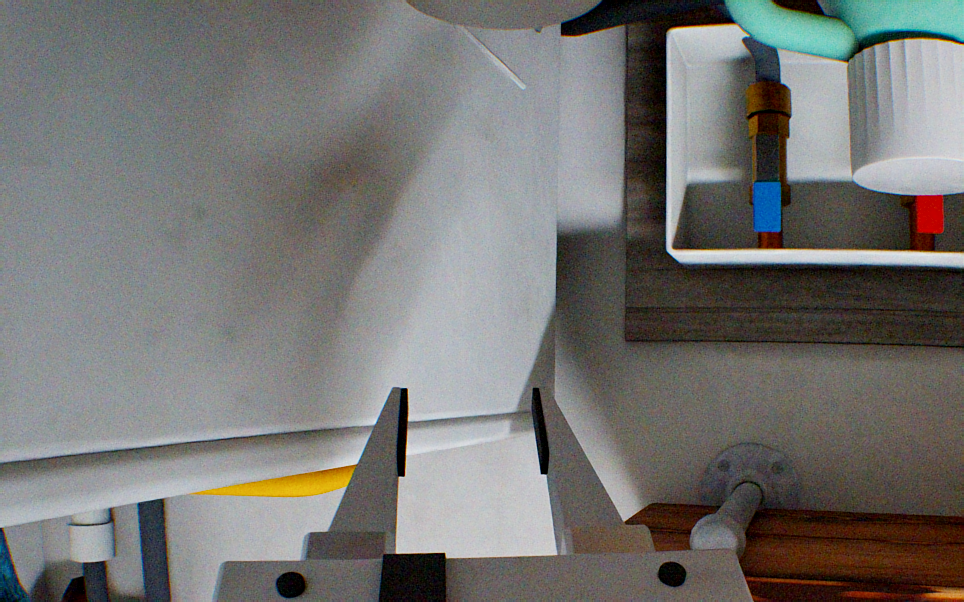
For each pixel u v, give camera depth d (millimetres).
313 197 285
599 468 649
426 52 359
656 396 631
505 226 471
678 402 626
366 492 196
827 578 382
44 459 177
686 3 505
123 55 185
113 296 196
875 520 553
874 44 287
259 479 269
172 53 203
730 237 587
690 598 166
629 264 616
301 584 154
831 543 470
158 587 745
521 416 512
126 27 184
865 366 584
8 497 163
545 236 541
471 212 424
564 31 554
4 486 162
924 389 573
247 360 256
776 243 543
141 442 211
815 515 576
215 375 241
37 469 173
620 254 628
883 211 553
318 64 277
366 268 326
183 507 780
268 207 260
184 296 224
